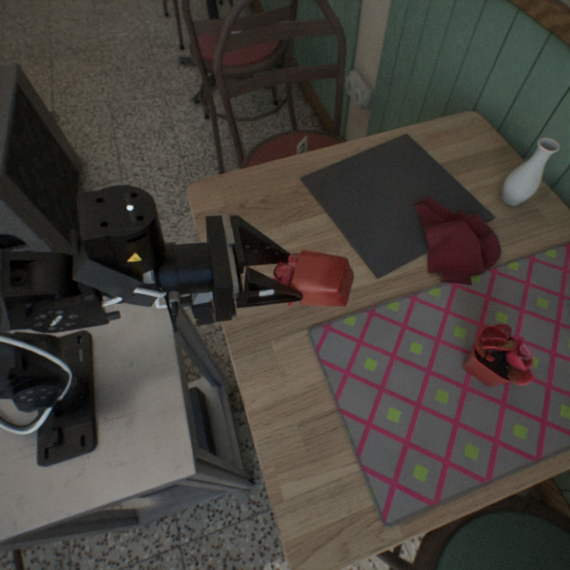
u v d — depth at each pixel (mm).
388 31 1173
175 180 1787
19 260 344
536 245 676
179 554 1061
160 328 620
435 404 538
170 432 539
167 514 1006
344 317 608
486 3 804
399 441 514
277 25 1024
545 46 708
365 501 482
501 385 550
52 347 473
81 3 2667
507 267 650
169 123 1996
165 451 526
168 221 1664
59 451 519
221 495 1029
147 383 575
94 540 1080
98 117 2031
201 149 1891
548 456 502
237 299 433
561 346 578
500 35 794
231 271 386
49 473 515
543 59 720
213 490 1017
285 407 543
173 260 386
